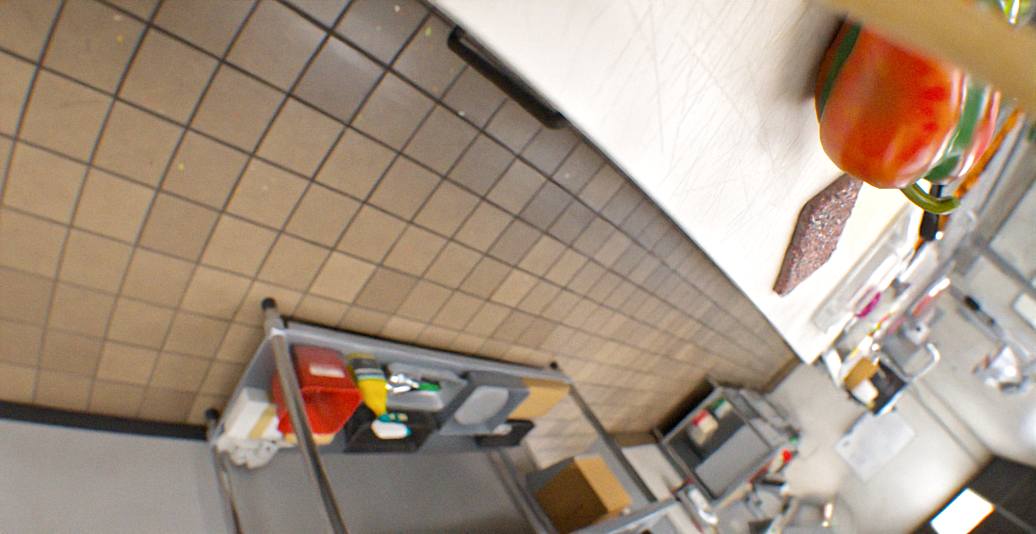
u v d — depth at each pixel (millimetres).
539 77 117
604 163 1573
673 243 2170
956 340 2887
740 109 170
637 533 1798
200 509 1140
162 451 1178
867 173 158
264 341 1133
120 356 1036
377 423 1210
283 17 793
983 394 3155
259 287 1172
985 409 3390
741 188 210
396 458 1917
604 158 1557
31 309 809
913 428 4951
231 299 1143
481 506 2034
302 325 1216
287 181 1032
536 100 430
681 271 2405
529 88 1221
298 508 1397
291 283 1223
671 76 140
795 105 189
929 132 133
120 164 776
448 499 1932
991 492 3546
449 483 2018
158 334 1071
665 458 3974
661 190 178
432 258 1451
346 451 1476
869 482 5108
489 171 1344
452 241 1451
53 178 700
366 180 1152
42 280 794
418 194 1267
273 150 966
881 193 352
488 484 2193
